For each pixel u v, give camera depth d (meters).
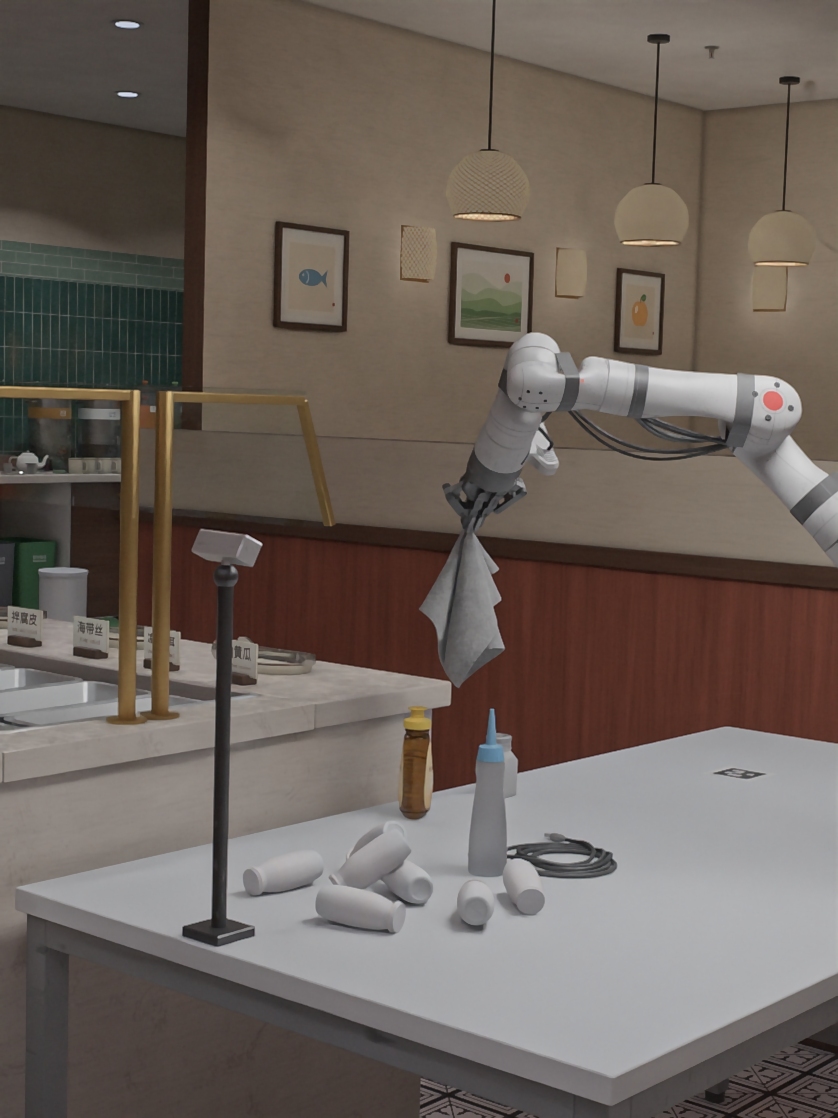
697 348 9.731
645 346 9.361
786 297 9.367
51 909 2.179
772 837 2.603
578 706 4.219
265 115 7.163
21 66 8.910
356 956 1.987
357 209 7.616
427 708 2.659
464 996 1.864
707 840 2.573
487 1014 1.811
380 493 4.585
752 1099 3.543
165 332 11.183
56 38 8.179
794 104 9.287
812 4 7.056
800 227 8.547
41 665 3.044
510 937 2.075
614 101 8.990
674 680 4.045
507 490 2.576
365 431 7.767
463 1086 1.781
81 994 2.380
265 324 7.255
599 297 9.026
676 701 4.044
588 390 2.358
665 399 2.369
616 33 7.709
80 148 10.577
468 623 2.617
